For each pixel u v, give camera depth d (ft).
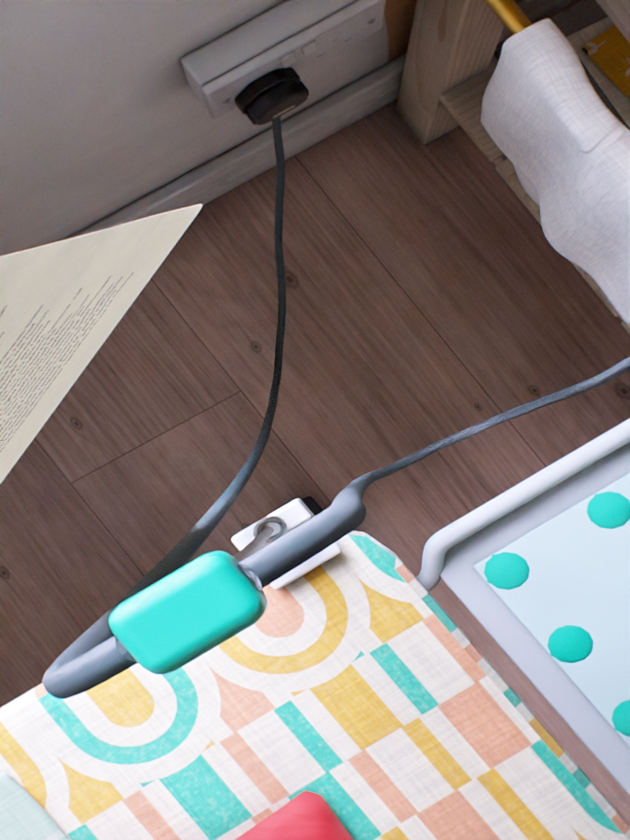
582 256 3.523
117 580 5.501
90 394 5.526
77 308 1.683
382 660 2.556
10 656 5.492
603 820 2.549
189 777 2.549
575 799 2.548
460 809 2.547
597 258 3.468
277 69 4.031
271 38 3.941
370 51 4.912
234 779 2.549
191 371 5.528
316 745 2.551
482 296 5.537
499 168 4.832
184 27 3.740
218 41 3.941
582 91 2.920
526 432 5.519
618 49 4.784
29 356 1.646
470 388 5.525
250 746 2.551
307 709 2.553
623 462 2.623
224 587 0.949
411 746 2.550
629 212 2.962
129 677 2.555
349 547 2.568
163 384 5.526
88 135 4.173
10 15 3.116
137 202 5.155
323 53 4.141
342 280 5.539
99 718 2.553
